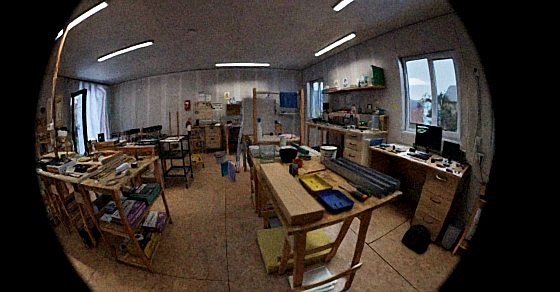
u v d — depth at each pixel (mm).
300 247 664
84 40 1044
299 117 5713
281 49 3490
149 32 1839
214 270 1012
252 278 962
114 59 2284
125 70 3234
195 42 2731
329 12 1723
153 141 2367
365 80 2449
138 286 593
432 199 910
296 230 502
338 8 1502
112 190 671
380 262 880
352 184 790
